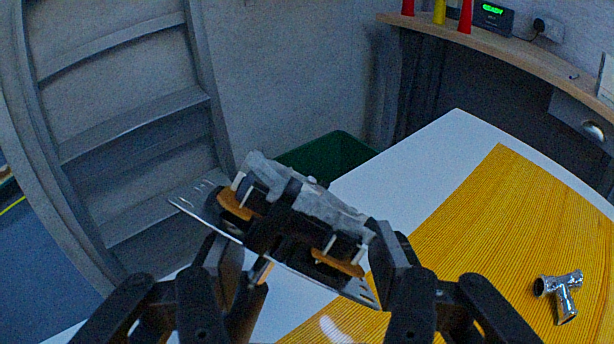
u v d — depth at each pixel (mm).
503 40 723
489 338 63
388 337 60
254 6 716
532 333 55
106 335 58
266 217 98
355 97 1186
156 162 772
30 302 847
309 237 103
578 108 488
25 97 392
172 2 572
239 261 123
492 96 1100
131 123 554
